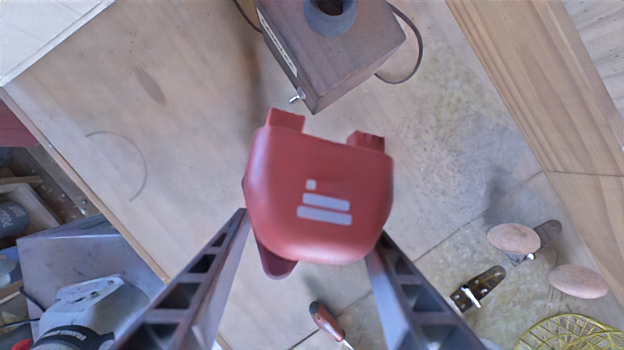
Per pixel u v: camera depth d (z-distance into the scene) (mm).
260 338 305
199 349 51
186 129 272
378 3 178
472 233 306
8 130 885
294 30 177
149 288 488
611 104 208
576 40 200
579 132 235
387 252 69
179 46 262
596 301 327
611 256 292
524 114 274
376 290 67
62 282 477
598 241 295
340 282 303
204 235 287
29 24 215
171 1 256
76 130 265
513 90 267
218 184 281
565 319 312
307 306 304
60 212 1125
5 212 954
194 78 266
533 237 265
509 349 328
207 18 260
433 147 290
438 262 308
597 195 259
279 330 306
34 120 262
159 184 277
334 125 281
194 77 266
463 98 285
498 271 311
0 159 1050
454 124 289
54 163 1100
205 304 53
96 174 272
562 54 207
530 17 211
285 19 176
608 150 223
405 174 292
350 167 57
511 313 321
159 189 278
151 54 261
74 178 271
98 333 386
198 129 272
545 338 324
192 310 50
